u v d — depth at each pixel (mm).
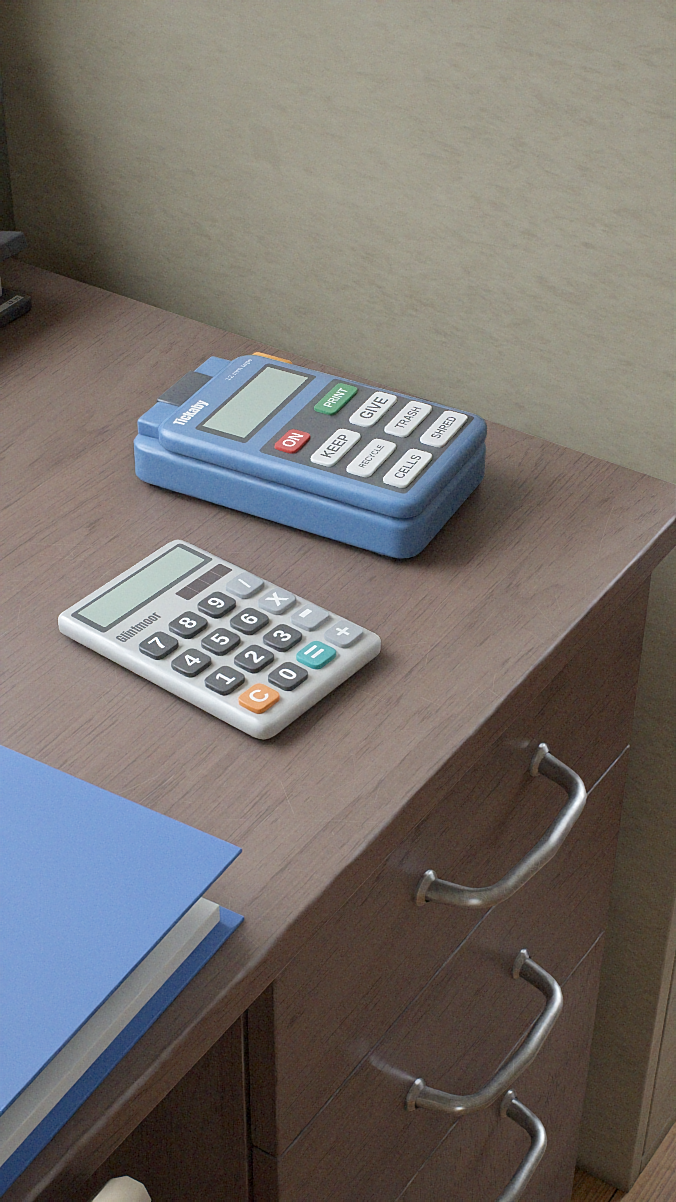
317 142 1302
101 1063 831
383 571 1121
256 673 1024
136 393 1277
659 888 1471
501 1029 1285
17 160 1468
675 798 1416
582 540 1148
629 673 1257
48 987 808
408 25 1216
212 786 975
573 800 1129
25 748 996
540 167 1214
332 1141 1095
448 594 1104
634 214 1193
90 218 1455
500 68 1194
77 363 1308
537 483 1196
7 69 1427
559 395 1294
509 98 1202
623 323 1237
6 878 858
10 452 1219
